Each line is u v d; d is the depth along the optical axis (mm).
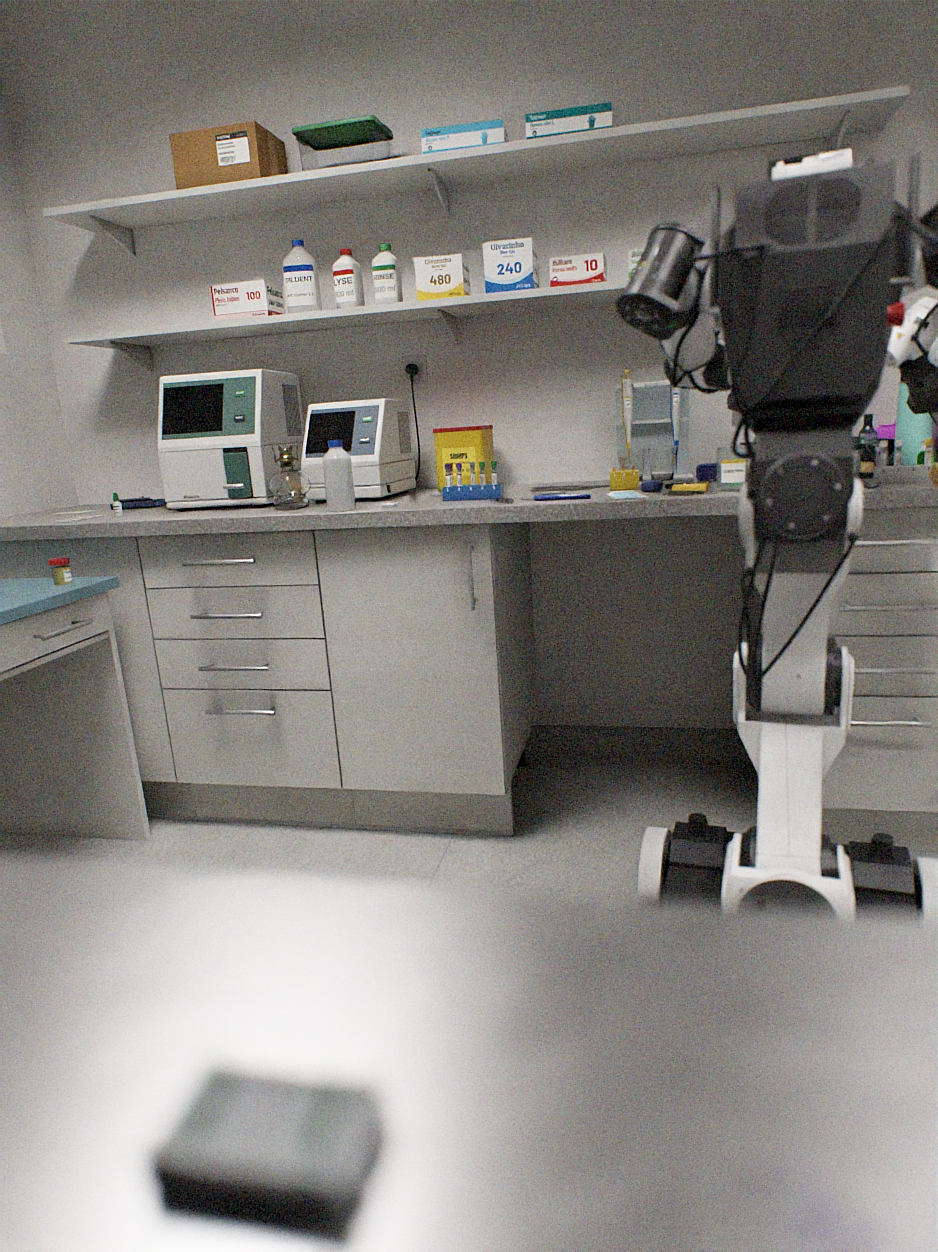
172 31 2366
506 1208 194
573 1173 202
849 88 2053
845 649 1423
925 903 1509
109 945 307
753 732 1481
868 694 1826
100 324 2643
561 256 2295
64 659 2187
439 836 2204
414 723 2086
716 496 1759
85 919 325
